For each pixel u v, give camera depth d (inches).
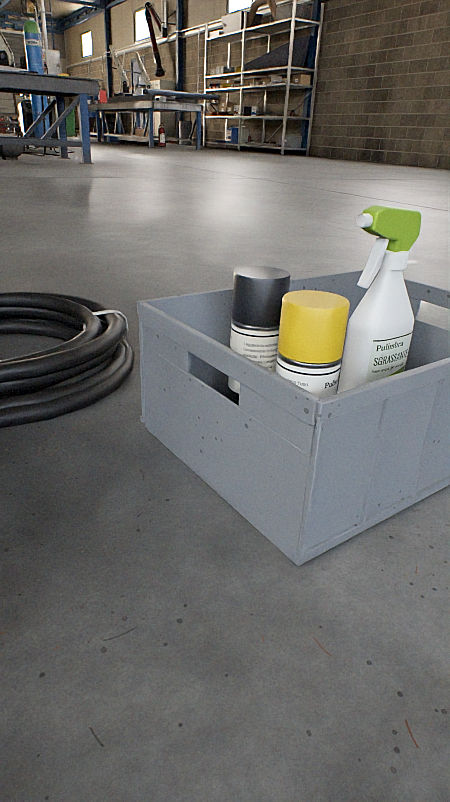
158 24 613.48
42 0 322.66
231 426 19.97
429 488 22.00
